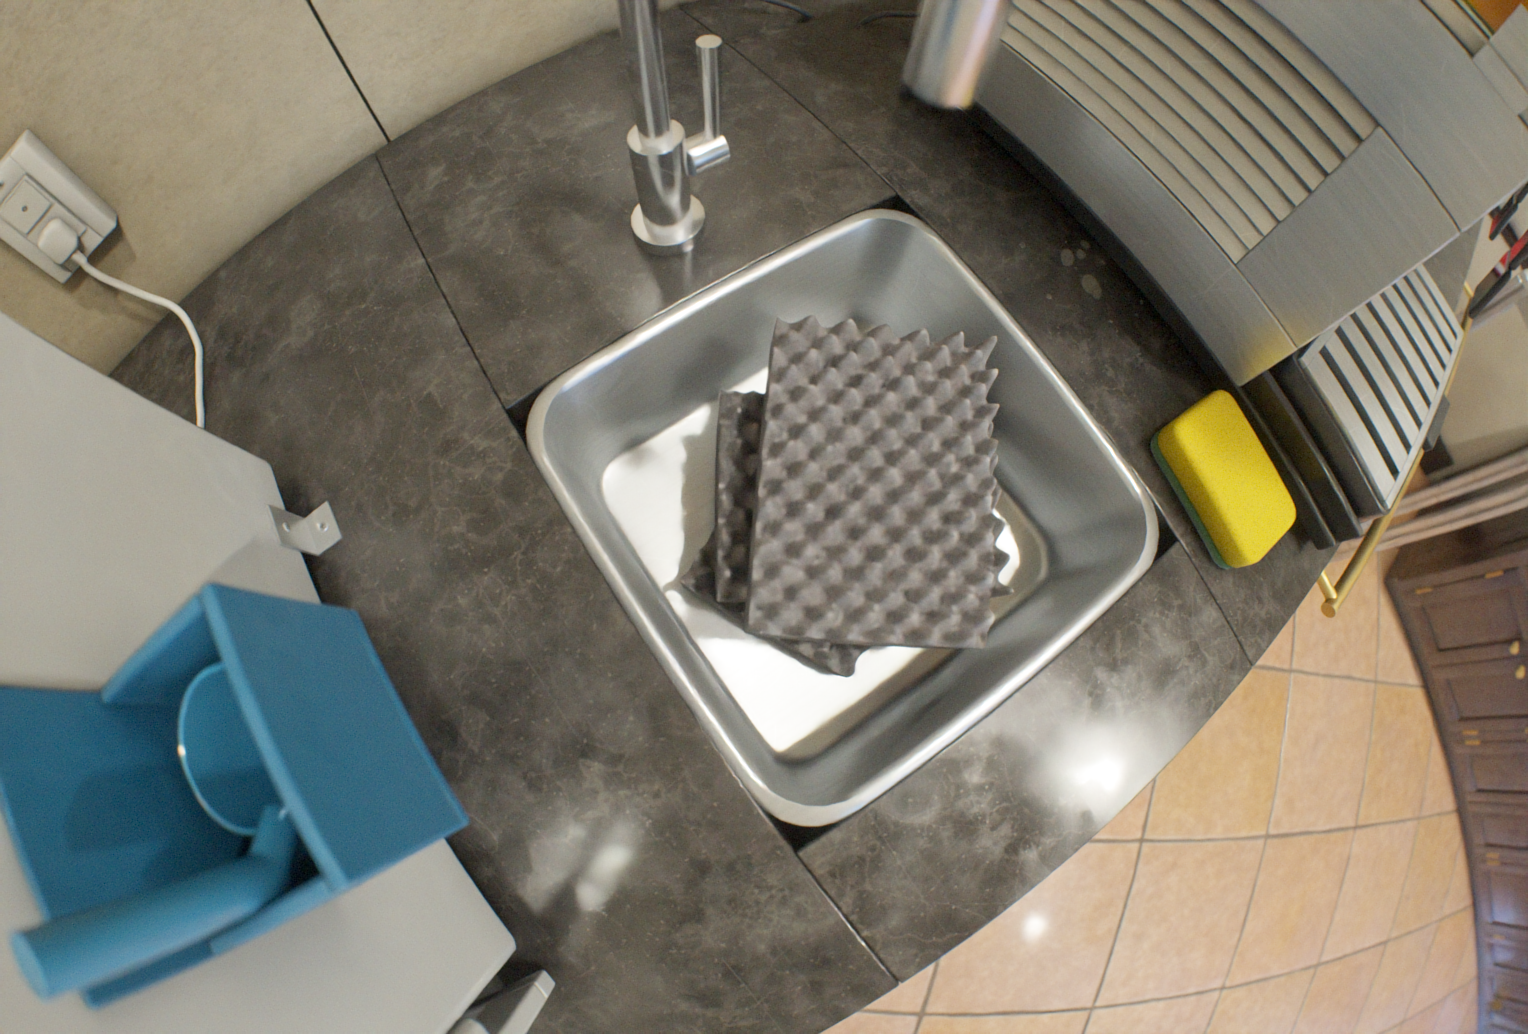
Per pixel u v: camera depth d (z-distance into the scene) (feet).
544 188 1.287
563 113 1.350
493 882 0.951
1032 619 1.295
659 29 0.754
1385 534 3.100
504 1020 0.692
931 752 1.023
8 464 0.362
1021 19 1.000
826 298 1.514
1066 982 3.532
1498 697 2.933
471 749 1.008
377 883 0.675
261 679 0.426
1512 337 2.849
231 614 0.430
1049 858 0.980
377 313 1.207
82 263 0.831
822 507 1.115
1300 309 0.862
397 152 1.327
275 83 0.976
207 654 0.474
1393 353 0.998
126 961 0.194
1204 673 1.062
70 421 0.498
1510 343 2.900
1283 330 0.926
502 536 1.099
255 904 0.350
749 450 1.298
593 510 1.275
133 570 0.543
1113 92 0.952
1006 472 1.561
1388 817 3.726
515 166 1.305
